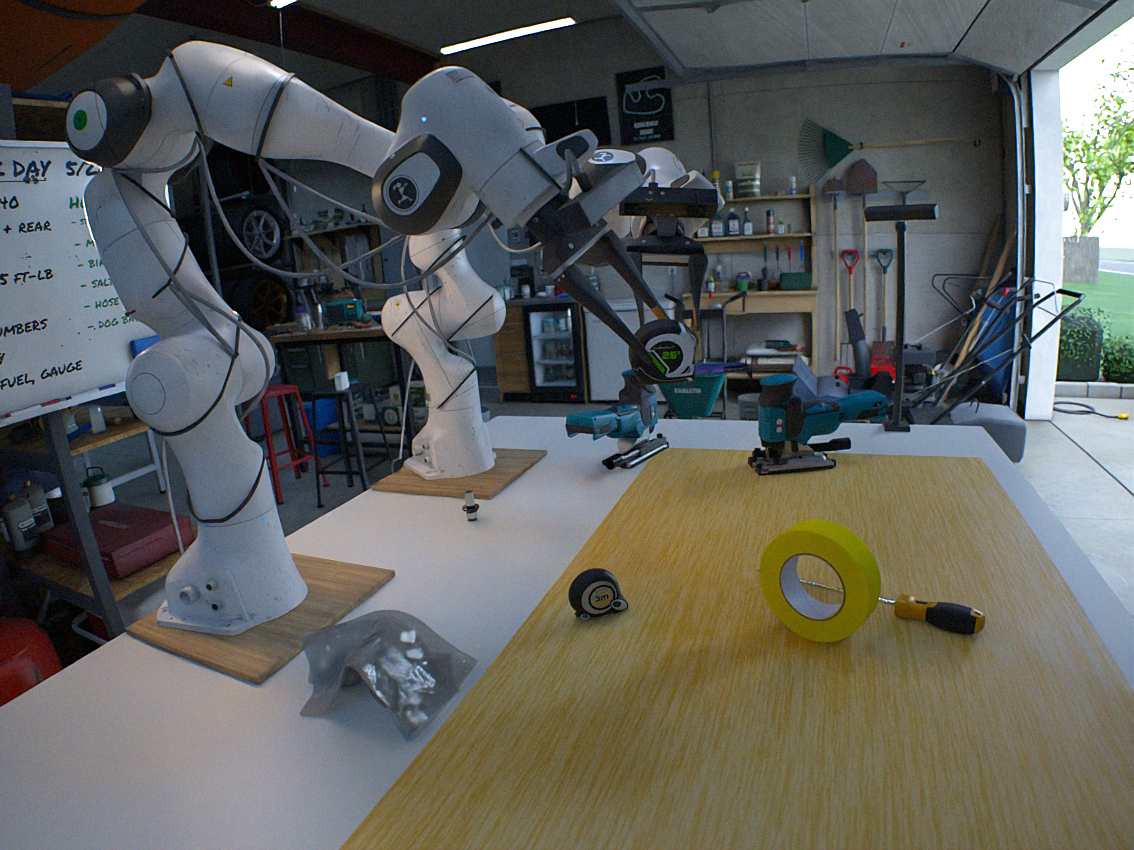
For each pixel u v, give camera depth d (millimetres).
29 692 645
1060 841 373
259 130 632
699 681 643
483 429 1363
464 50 5585
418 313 1165
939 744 501
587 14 4938
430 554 1001
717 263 5319
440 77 586
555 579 892
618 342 5228
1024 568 762
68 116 579
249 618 785
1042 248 3661
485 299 1255
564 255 626
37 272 1210
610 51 5115
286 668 714
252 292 6596
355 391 3405
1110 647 572
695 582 845
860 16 2993
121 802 489
